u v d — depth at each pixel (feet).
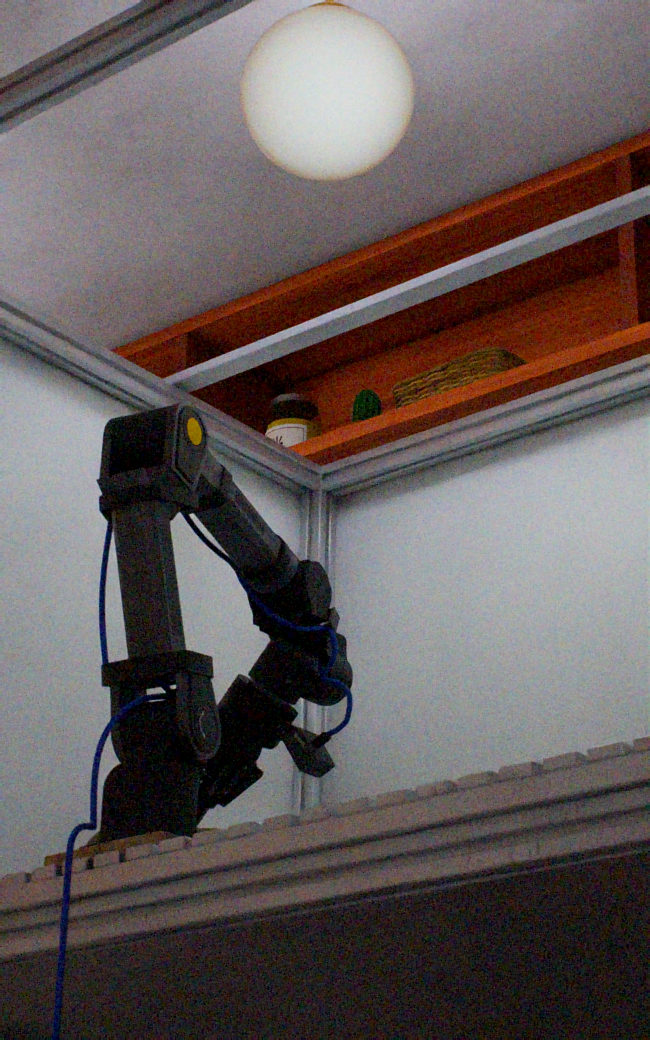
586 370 11.242
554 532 9.500
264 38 9.167
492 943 6.231
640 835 4.719
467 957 6.409
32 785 8.514
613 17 10.542
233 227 12.412
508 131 11.460
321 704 7.189
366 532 10.275
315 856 5.329
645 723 8.815
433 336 13.326
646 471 9.279
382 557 10.145
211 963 6.565
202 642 9.587
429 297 8.933
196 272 12.892
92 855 5.879
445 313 13.091
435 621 9.779
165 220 12.359
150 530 6.223
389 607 10.000
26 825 8.430
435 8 10.508
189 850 5.582
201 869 5.533
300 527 10.400
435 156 11.694
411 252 12.442
